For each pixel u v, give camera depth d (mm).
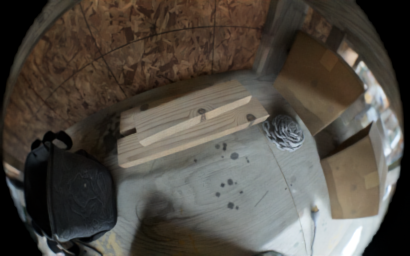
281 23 274
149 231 232
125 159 291
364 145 114
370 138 92
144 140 284
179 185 299
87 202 151
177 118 307
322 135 361
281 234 213
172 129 305
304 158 321
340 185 195
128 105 434
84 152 221
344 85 166
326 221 192
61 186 100
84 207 136
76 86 277
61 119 327
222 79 494
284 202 262
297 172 301
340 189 191
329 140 348
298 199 259
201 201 279
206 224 249
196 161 330
